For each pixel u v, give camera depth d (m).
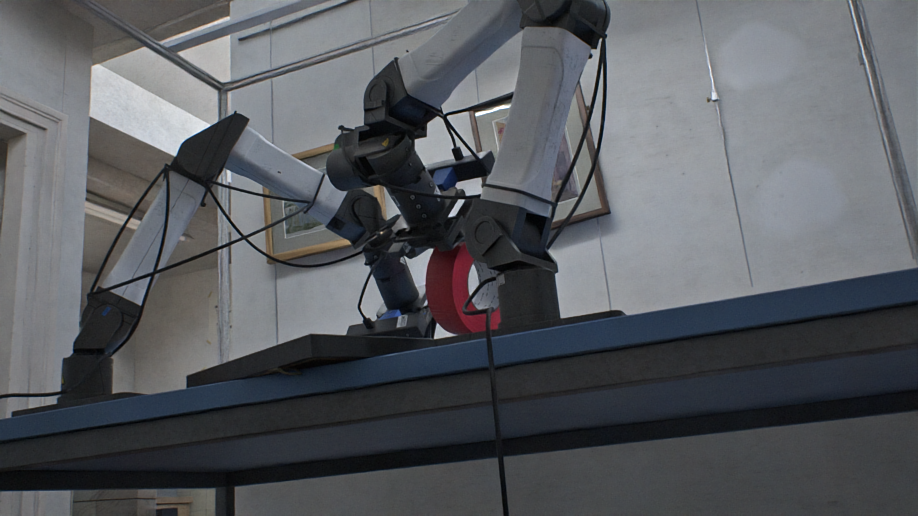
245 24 2.081
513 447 1.744
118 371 7.058
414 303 1.354
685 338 0.800
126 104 4.679
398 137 1.062
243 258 2.535
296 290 2.429
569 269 2.109
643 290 2.021
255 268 2.508
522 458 2.042
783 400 1.462
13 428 1.097
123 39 3.778
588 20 0.943
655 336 0.802
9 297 3.055
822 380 1.223
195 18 3.661
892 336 0.733
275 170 1.302
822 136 1.939
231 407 0.984
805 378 1.183
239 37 2.743
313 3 2.022
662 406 1.388
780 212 1.936
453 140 1.152
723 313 0.783
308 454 1.711
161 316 7.246
